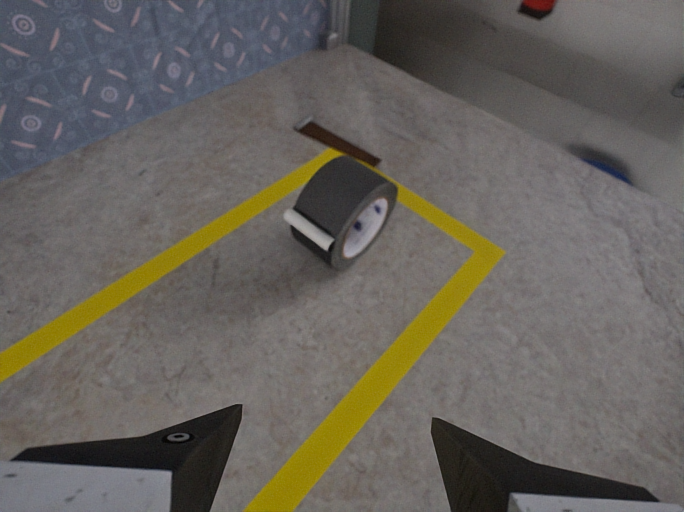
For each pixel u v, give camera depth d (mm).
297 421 335
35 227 442
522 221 506
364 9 926
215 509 293
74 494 70
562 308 427
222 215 473
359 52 760
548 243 485
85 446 88
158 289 404
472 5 1501
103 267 416
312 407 343
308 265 437
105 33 472
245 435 325
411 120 629
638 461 336
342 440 328
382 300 416
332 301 411
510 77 1562
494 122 644
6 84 429
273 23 650
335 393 352
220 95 633
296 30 696
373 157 558
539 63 1457
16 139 467
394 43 1840
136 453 87
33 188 478
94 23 457
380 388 358
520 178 559
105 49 482
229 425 122
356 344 383
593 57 1331
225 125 585
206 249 440
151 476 76
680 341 412
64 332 368
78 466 77
